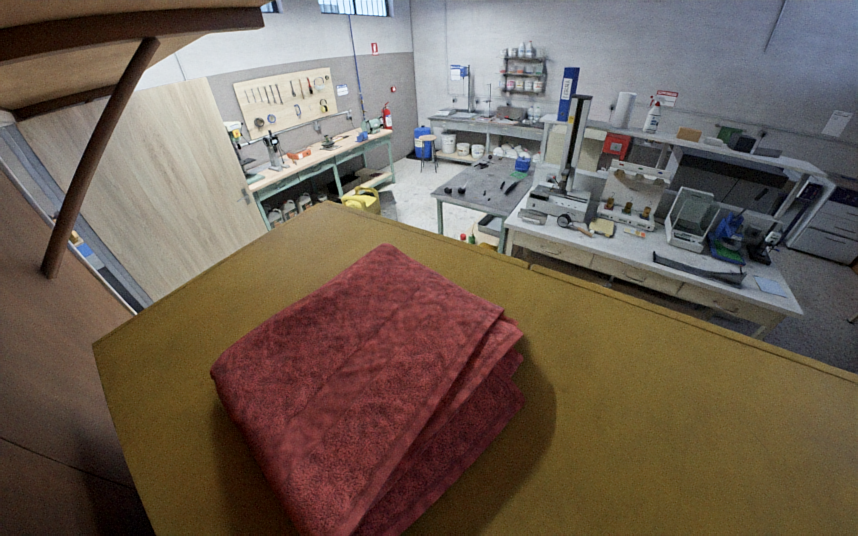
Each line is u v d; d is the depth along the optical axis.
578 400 0.233
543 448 0.205
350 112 4.270
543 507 0.173
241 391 0.211
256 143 3.196
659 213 1.870
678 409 0.214
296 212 3.496
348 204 2.689
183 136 1.702
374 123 3.986
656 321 0.293
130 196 1.511
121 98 0.459
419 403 0.211
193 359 0.279
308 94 3.516
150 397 0.241
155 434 0.212
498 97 4.626
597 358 0.264
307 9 3.059
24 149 1.020
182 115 1.654
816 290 2.313
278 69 3.078
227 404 0.204
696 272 1.389
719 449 0.184
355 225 0.489
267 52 2.888
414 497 0.173
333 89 3.852
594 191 2.068
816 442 0.172
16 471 0.146
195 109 1.716
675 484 0.171
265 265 0.411
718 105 3.014
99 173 1.330
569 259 1.798
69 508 0.166
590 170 2.152
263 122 3.090
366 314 0.285
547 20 3.567
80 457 0.220
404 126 5.499
